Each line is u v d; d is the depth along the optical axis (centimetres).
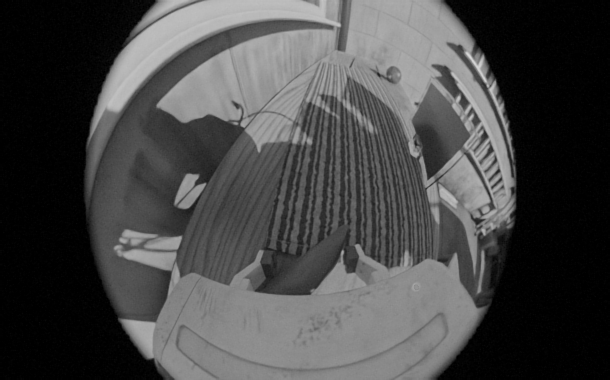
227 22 5.8
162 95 6.1
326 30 36.7
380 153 17.2
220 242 12.6
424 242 11.2
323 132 18.7
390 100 25.5
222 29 6.2
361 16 35.8
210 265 11.3
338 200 14.2
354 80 28.9
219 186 15.6
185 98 9.5
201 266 11.1
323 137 18.2
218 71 12.1
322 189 14.8
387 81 34.2
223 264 11.5
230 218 13.8
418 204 13.6
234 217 13.9
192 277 5.5
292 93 24.7
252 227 13.5
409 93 63.2
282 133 19.2
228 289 5.5
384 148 17.6
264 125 20.2
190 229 12.9
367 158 16.7
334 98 23.2
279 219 13.5
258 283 8.6
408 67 47.7
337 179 15.3
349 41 57.6
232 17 5.8
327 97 23.3
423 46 25.4
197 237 12.6
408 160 16.8
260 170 16.5
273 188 15.4
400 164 16.4
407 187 14.7
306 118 20.1
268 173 16.3
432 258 9.9
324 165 16.2
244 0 8.0
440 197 88.3
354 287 10.6
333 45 55.4
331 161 16.4
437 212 13.1
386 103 24.4
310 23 24.4
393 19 24.6
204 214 13.9
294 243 12.4
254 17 8.0
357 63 40.9
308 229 13.0
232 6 7.6
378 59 58.3
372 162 16.4
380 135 18.9
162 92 5.9
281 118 20.8
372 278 6.4
